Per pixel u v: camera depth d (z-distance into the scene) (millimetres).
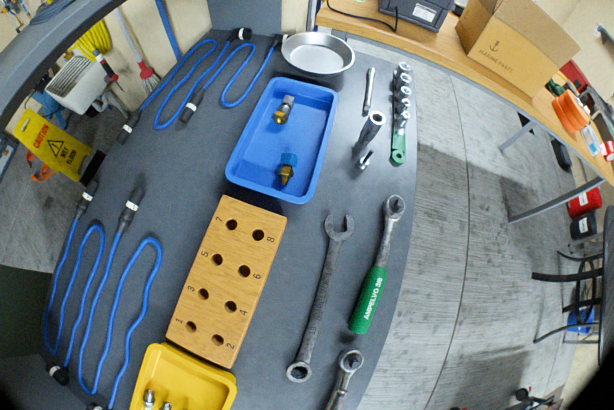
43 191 1048
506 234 1007
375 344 198
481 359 592
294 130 350
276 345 201
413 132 362
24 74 58
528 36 283
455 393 501
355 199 300
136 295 215
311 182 280
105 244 245
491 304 781
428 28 473
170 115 367
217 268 223
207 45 475
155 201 287
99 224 259
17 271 275
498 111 1604
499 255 940
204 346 173
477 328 719
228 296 207
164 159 322
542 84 339
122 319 192
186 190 299
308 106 376
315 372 181
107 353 154
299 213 289
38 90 1002
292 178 310
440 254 991
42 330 132
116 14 543
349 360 177
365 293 220
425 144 1358
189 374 165
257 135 344
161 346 165
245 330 189
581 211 838
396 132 352
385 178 317
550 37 234
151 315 204
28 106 1326
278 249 265
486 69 424
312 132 350
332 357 192
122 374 140
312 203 297
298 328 213
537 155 1356
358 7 509
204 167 318
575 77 983
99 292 201
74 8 77
